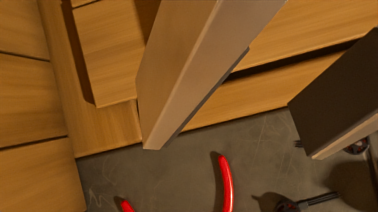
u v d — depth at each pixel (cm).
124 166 43.6
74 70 44.5
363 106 8.3
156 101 6.8
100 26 42.4
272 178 40.9
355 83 8.6
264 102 41.0
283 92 40.6
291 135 40.5
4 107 34.1
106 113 43.9
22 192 33.5
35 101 39.2
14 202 32.2
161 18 6.7
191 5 5.3
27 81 38.7
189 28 5.3
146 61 7.6
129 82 41.9
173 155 42.7
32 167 35.8
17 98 36.4
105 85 42.4
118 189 43.8
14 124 34.9
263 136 41.0
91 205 44.4
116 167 43.8
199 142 42.2
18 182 33.3
